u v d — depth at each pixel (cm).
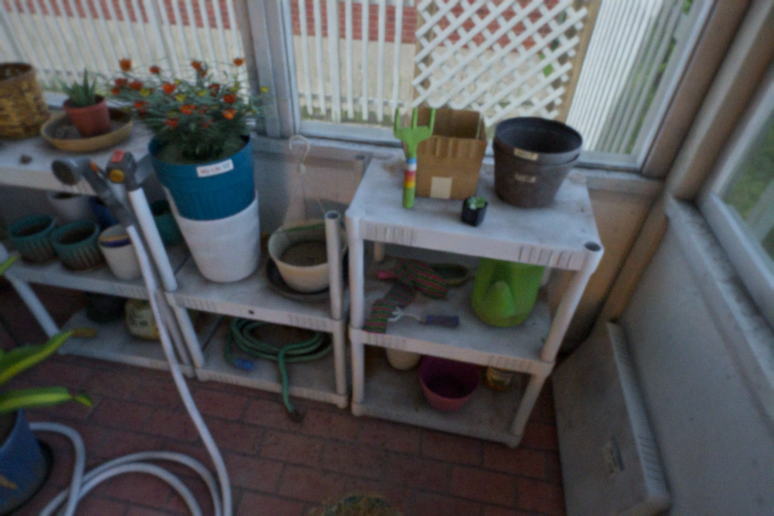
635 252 147.8
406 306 142.6
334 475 149.5
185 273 151.7
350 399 171.0
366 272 182.7
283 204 168.6
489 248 106.7
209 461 152.1
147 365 176.7
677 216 123.2
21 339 188.5
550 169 103.9
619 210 145.2
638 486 116.1
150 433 159.0
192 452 154.2
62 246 142.4
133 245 135.8
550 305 175.9
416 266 150.6
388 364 174.2
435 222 108.8
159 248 134.5
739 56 106.1
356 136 150.1
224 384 174.6
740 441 91.9
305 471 150.3
